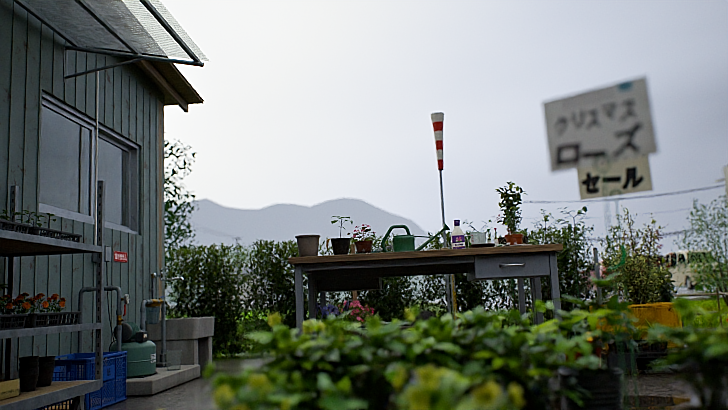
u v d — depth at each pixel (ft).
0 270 11.894
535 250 11.859
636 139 3.775
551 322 5.812
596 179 5.831
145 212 18.798
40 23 13.714
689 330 4.359
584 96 3.976
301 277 12.182
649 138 3.734
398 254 12.001
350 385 4.757
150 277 18.845
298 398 3.842
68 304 14.226
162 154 20.411
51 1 14.209
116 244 16.777
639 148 3.761
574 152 3.981
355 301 20.442
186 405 12.334
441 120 22.164
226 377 3.835
